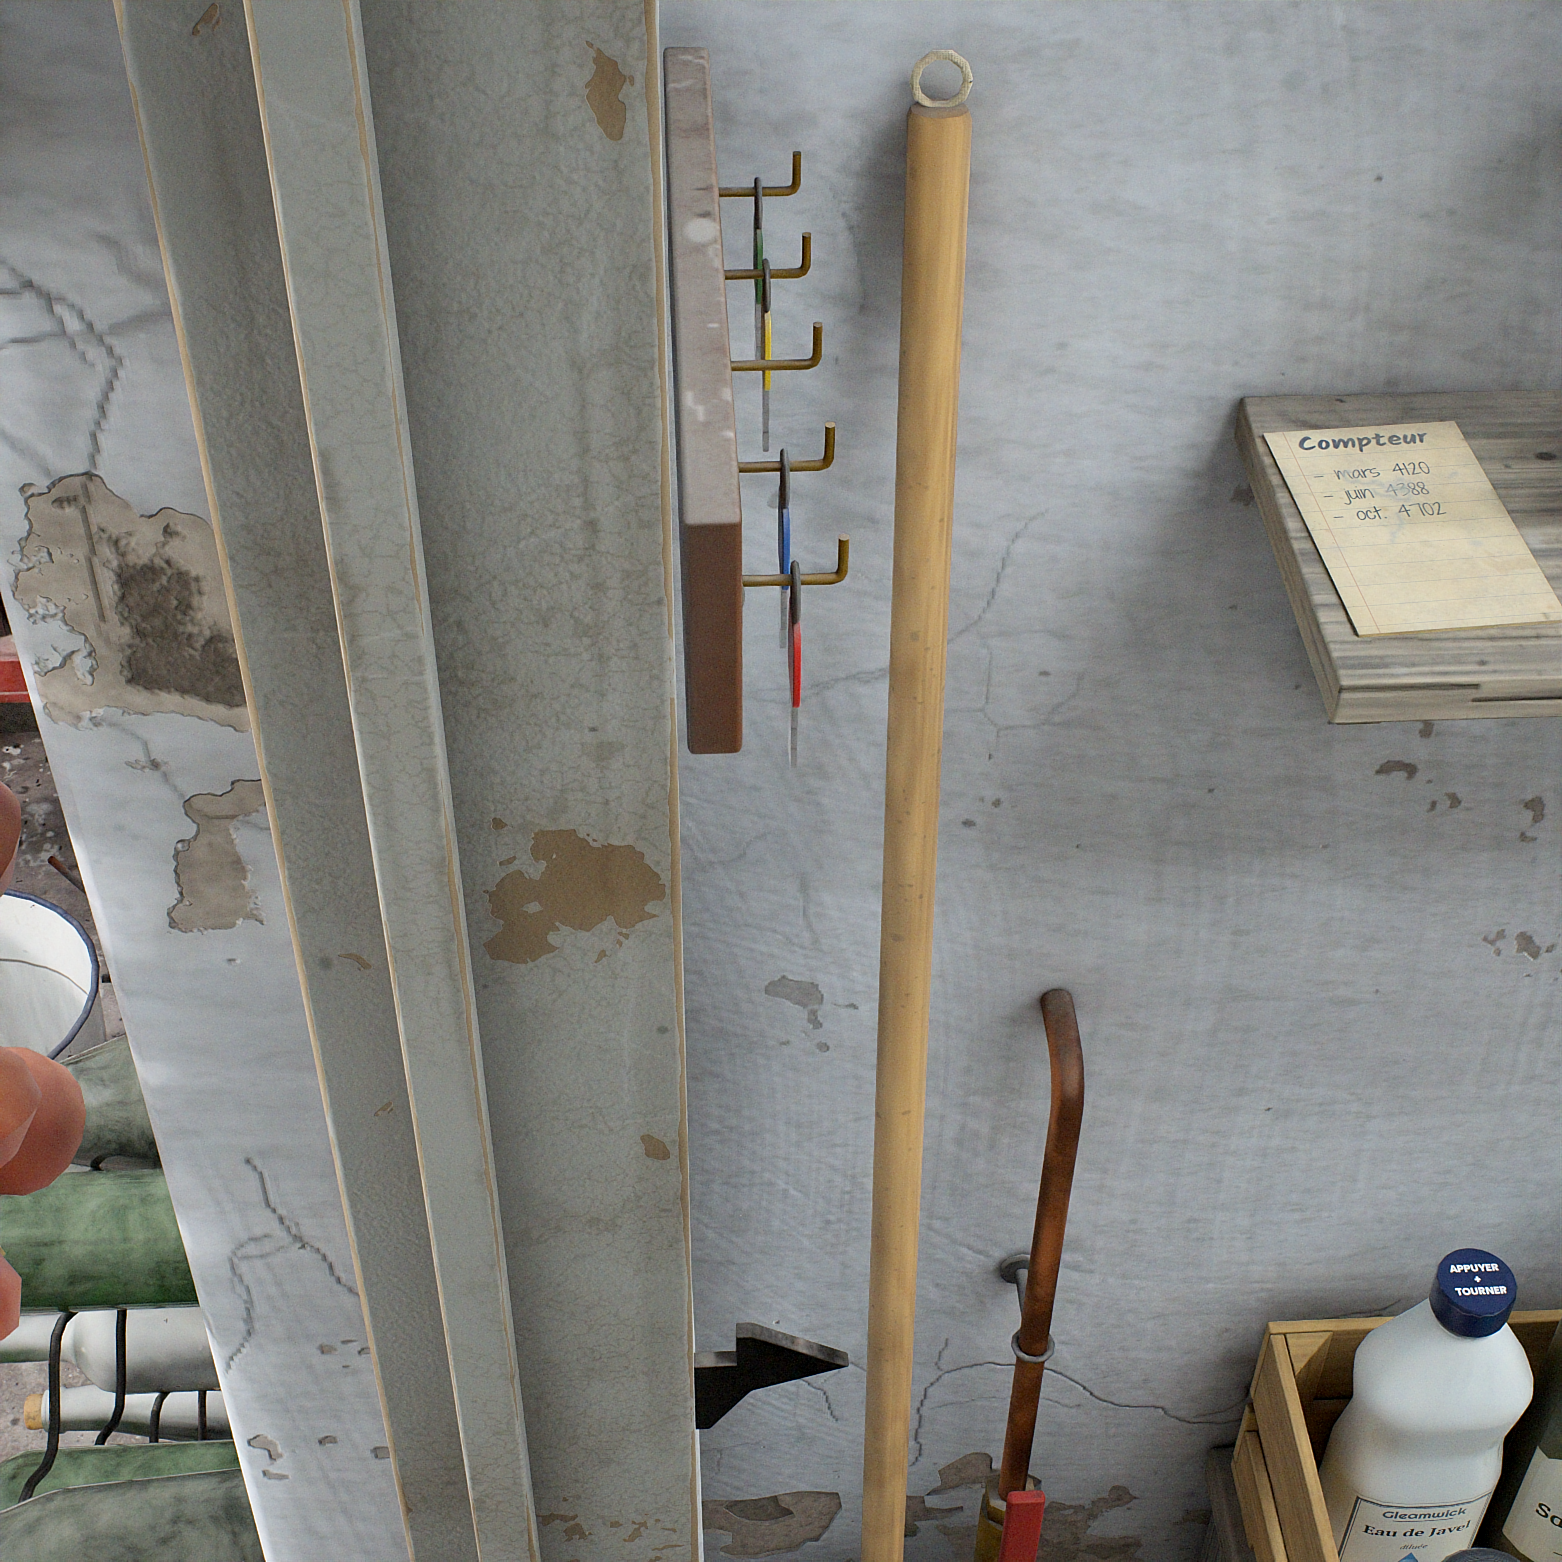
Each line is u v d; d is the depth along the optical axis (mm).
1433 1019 1185
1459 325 905
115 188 503
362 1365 806
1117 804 1067
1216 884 1107
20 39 479
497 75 442
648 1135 659
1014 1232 1285
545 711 550
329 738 552
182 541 567
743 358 895
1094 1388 1394
